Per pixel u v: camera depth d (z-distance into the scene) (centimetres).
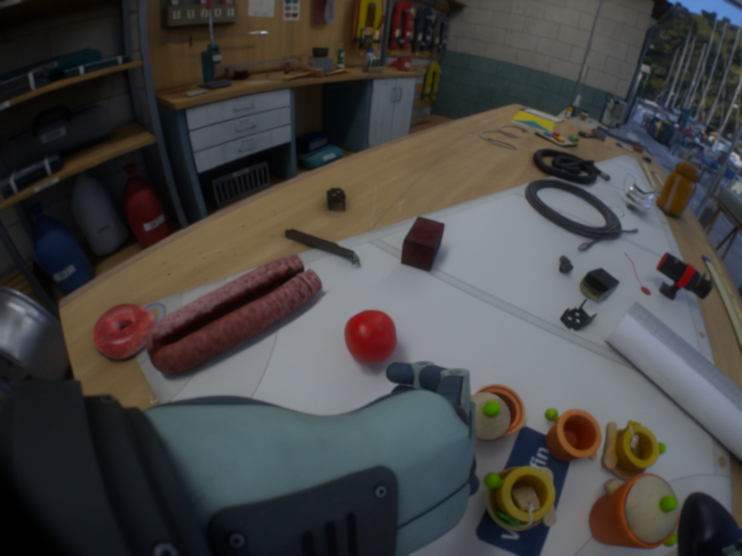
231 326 28.3
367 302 39.7
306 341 32.7
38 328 45.1
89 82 80.8
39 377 38.0
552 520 17.8
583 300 46.3
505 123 150.8
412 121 376.6
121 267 33.2
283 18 168.0
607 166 121.8
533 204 71.8
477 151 101.1
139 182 104.2
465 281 46.3
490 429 22.5
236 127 132.9
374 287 42.2
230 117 127.1
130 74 97.9
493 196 73.2
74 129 72.3
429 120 394.6
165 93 113.4
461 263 49.9
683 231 79.5
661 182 122.2
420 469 5.7
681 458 22.9
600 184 98.0
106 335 21.9
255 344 30.6
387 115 250.6
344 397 28.0
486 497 20.3
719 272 61.7
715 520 13.2
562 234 63.4
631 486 16.6
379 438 5.7
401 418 6.4
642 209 81.0
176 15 100.8
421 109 405.1
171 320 26.3
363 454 5.2
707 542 11.8
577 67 309.9
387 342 29.2
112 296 28.7
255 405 5.1
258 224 49.4
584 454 21.8
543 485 19.7
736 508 15.2
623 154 155.9
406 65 251.4
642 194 80.3
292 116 165.5
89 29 67.8
